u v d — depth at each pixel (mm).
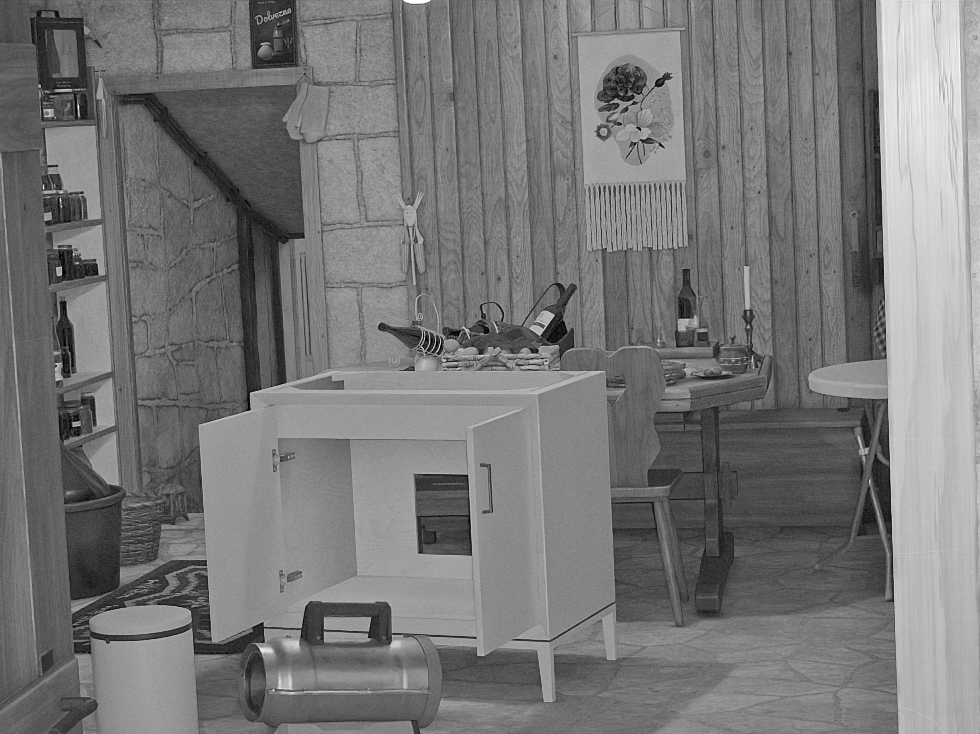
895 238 1245
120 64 9624
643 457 7509
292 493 7064
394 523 7384
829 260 9132
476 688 6868
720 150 9166
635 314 9304
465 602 6964
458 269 9422
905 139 1238
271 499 6934
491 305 9413
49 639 2716
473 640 6740
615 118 9220
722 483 8075
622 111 9212
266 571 6906
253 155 10671
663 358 8346
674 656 7143
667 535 7554
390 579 7362
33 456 2683
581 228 9307
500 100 9312
